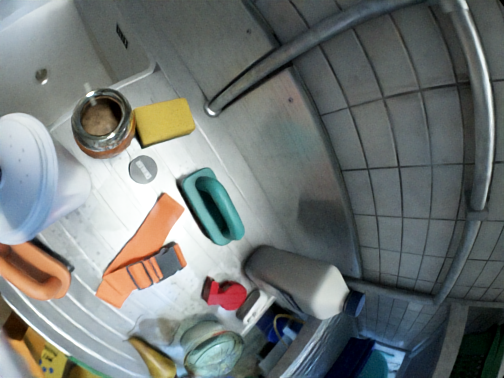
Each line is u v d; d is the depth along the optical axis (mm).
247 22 183
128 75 375
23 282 98
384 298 374
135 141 279
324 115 234
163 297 297
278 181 373
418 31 76
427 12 52
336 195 285
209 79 308
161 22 264
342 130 228
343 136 233
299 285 278
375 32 112
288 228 466
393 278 310
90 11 269
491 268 87
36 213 72
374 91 161
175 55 306
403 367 365
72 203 142
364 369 597
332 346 450
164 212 294
